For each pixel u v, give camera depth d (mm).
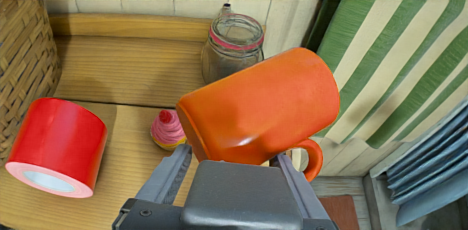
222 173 82
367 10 417
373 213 1222
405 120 684
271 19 571
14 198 339
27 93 395
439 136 880
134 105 484
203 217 60
